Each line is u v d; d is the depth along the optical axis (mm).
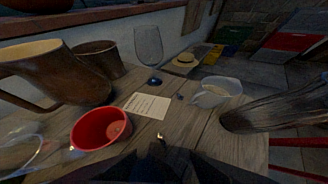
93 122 212
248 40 1849
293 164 695
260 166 188
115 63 350
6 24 233
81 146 154
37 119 289
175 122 261
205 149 213
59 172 196
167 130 247
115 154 214
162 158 205
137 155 211
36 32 275
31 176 194
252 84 1306
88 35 381
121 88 372
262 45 1539
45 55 145
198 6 908
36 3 263
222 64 1705
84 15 333
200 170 83
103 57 299
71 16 310
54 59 157
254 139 223
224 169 58
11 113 310
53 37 311
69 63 181
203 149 213
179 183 150
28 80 170
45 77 167
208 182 70
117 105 313
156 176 100
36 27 269
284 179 642
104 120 238
